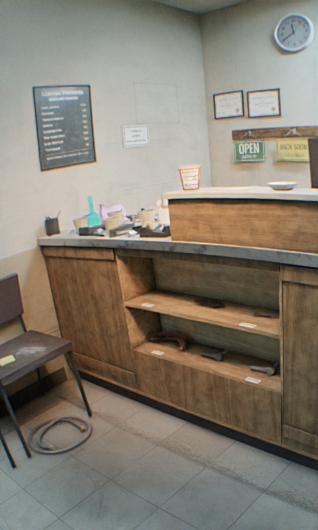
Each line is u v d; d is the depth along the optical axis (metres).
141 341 2.281
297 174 2.928
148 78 2.507
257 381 1.877
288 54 2.460
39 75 1.890
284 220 1.400
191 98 2.891
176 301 2.062
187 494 1.813
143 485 1.871
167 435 2.188
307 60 2.416
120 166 2.616
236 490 1.821
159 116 2.719
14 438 2.213
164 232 1.790
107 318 2.254
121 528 1.651
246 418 1.965
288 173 2.964
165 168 2.938
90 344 2.466
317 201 1.299
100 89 2.253
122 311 2.152
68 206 2.404
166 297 2.127
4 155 1.934
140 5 2.192
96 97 2.256
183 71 2.723
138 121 2.593
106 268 2.080
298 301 1.537
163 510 1.735
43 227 2.311
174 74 2.669
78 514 1.719
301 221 1.366
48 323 2.540
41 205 2.249
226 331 2.112
